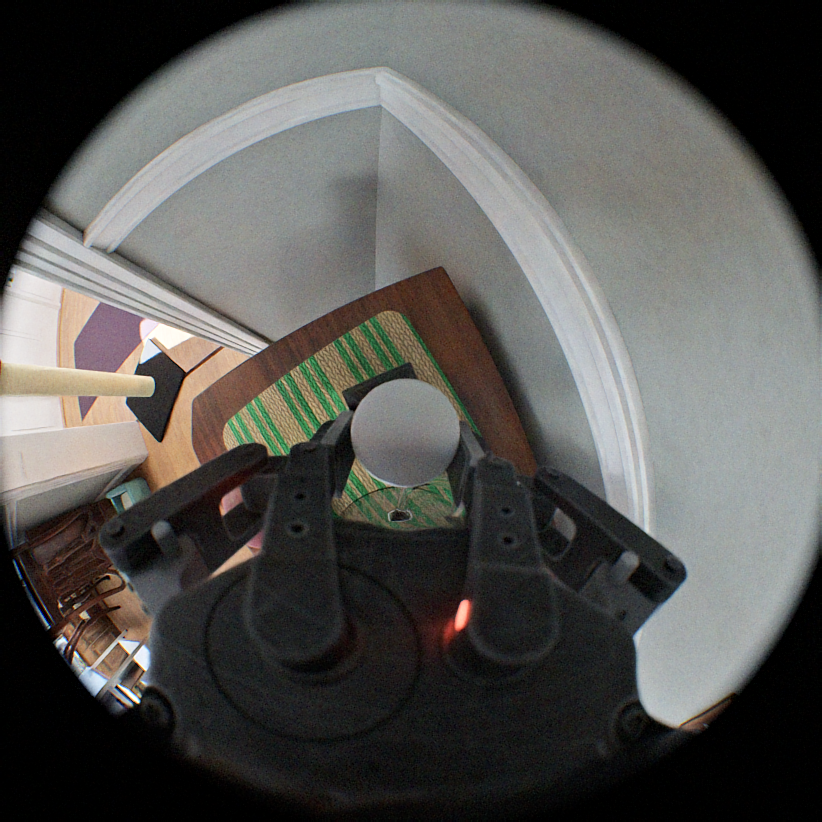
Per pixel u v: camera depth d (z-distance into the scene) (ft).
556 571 0.199
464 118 0.378
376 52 0.241
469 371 0.940
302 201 1.001
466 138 0.400
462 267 0.944
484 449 0.329
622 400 0.471
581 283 0.445
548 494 0.224
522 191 0.420
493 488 0.187
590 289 0.434
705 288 0.199
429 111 0.386
